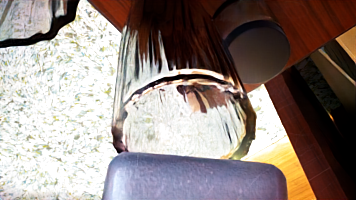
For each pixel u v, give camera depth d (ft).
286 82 2.133
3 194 5.396
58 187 5.430
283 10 1.278
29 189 5.385
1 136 4.739
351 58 2.326
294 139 1.809
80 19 3.878
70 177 5.328
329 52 3.927
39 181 5.300
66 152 5.015
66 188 5.488
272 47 1.102
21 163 5.059
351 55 2.334
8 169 5.092
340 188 1.521
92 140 4.914
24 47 3.983
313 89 4.731
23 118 4.579
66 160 5.100
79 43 4.026
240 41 1.079
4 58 4.044
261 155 5.377
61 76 4.285
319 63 3.036
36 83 4.287
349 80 2.266
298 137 1.801
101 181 5.439
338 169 1.818
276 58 1.128
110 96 4.528
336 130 4.132
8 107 4.460
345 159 2.677
